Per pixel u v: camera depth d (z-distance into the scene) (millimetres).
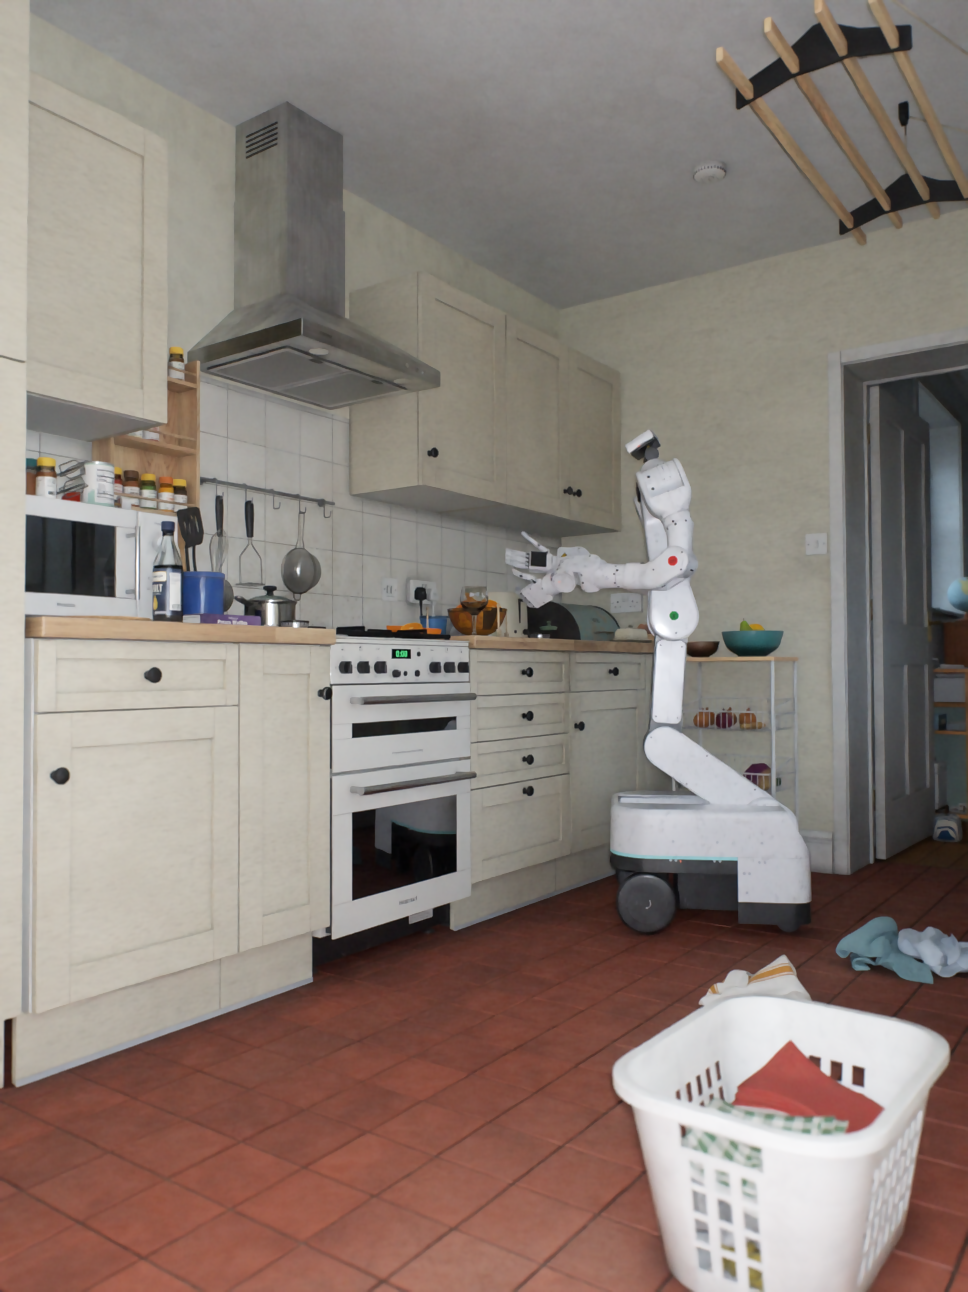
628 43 2690
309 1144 1685
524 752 3293
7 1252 1374
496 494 3645
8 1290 1290
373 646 2687
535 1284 1299
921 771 4657
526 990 2490
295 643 2428
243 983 2382
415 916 2932
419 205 3623
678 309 4329
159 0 2510
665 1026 2235
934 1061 1372
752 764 3826
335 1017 2301
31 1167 1610
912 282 3769
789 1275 1193
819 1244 1180
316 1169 1601
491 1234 1414
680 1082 1471
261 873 2349
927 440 4808
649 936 2989
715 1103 1426
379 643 2704
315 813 2496
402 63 2775
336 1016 2308
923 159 3310
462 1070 1996
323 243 3058
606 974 2616
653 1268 1332
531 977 2595
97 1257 1362
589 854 3746
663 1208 1297
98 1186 1550
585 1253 1367
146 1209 1483
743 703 4125
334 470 3422
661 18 2587
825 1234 1178
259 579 3137
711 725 4073
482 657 3095
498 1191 1531
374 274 3619
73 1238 1407
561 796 3464
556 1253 1373
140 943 2087
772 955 2785
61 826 1938
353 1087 1913
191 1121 1780
